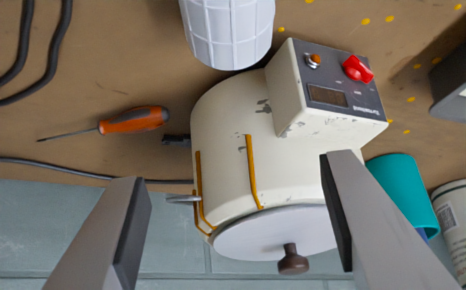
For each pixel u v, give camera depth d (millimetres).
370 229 100
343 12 414
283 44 418
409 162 661
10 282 571
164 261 668
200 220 431
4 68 428
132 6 381
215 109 449
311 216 399
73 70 441
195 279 674
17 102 473
